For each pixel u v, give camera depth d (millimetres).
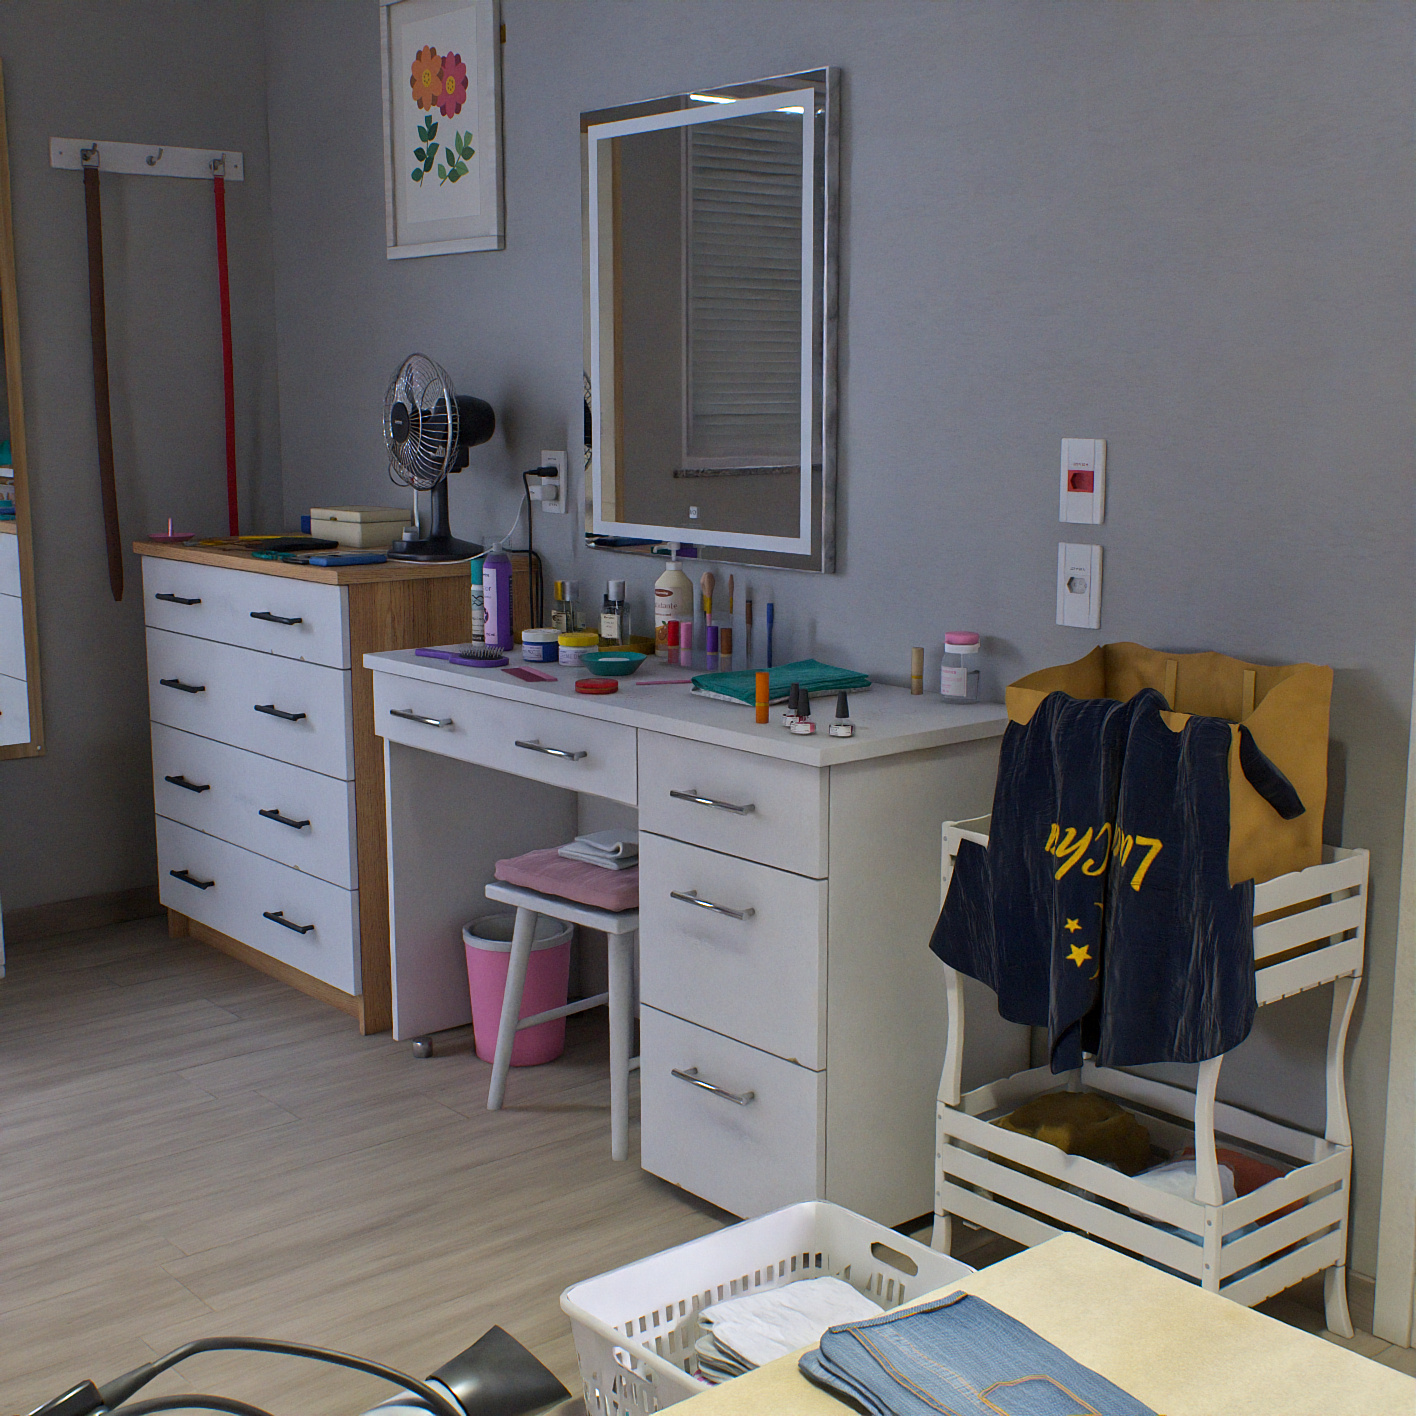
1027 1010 2458
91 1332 2527
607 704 2886
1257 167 2462
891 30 2920
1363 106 2341
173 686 4041
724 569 3363
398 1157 3098
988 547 2886
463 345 3916
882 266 2990
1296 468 2468
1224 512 2559
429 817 3537
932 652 3000
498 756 3151
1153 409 2628
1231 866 2277
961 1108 2668
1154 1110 2763
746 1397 1408
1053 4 2681
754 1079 2733
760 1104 2729
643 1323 2549
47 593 4245
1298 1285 2597
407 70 3942
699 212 3262
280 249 4459
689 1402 1401
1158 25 2553
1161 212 2582
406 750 3486
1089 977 2335
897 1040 2723
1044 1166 2496
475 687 3159
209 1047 3613
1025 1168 2573
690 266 3296
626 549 3524
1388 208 2331
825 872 2587
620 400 3488
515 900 3189
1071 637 2783
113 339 4267
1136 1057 2311
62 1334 2522
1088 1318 1526
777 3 3103
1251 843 2307
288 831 3782
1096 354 2692
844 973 2635
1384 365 2358
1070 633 2784
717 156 3211
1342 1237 2495
